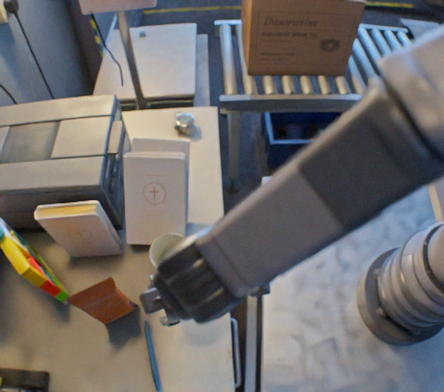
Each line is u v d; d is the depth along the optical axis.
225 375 0.589
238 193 1.802
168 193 0.664
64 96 1.414
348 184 0.165
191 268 0.249
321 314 0.673
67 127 0.656
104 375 0.582
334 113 1.991
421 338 0.597
